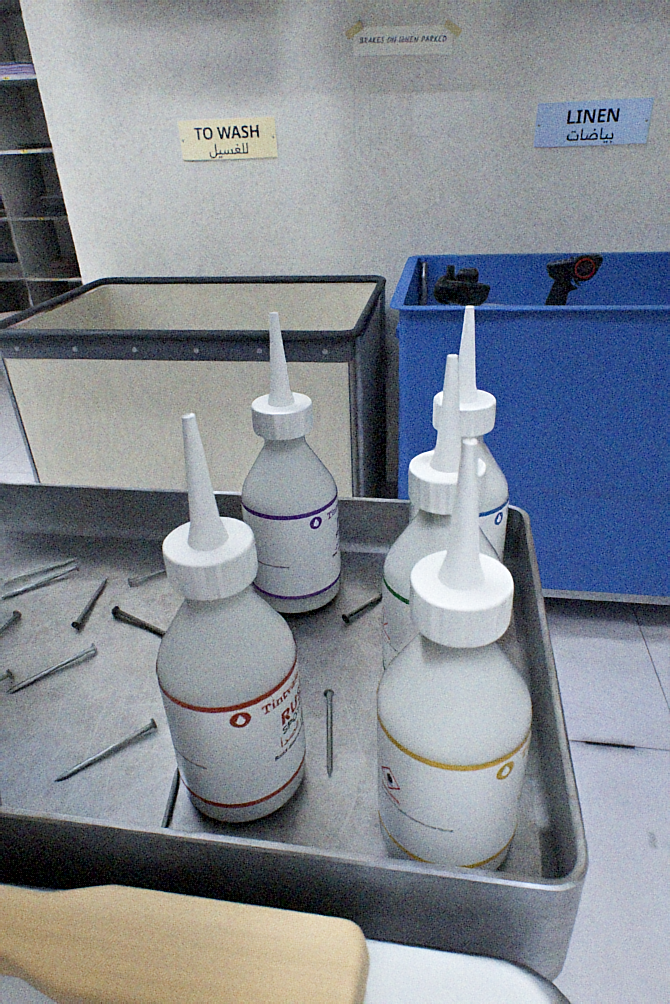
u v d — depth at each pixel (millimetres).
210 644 248
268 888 246
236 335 1415
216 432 1569
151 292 2011
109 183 1933
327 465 1565
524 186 1764
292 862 235
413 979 193
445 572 215
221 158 1848
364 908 242
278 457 371
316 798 297
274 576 395
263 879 244
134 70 1777
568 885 220
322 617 407
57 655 386
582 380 1352
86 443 1641
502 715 224
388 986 191
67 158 1918
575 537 1535
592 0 1551
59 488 491
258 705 255
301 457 374
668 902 1115
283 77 1729
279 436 361
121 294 2030
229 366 1479
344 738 325
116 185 1933
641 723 1445
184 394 1530
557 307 1281
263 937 165
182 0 1682
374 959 198
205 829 285
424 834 245
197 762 268
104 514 496
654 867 1167
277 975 157
